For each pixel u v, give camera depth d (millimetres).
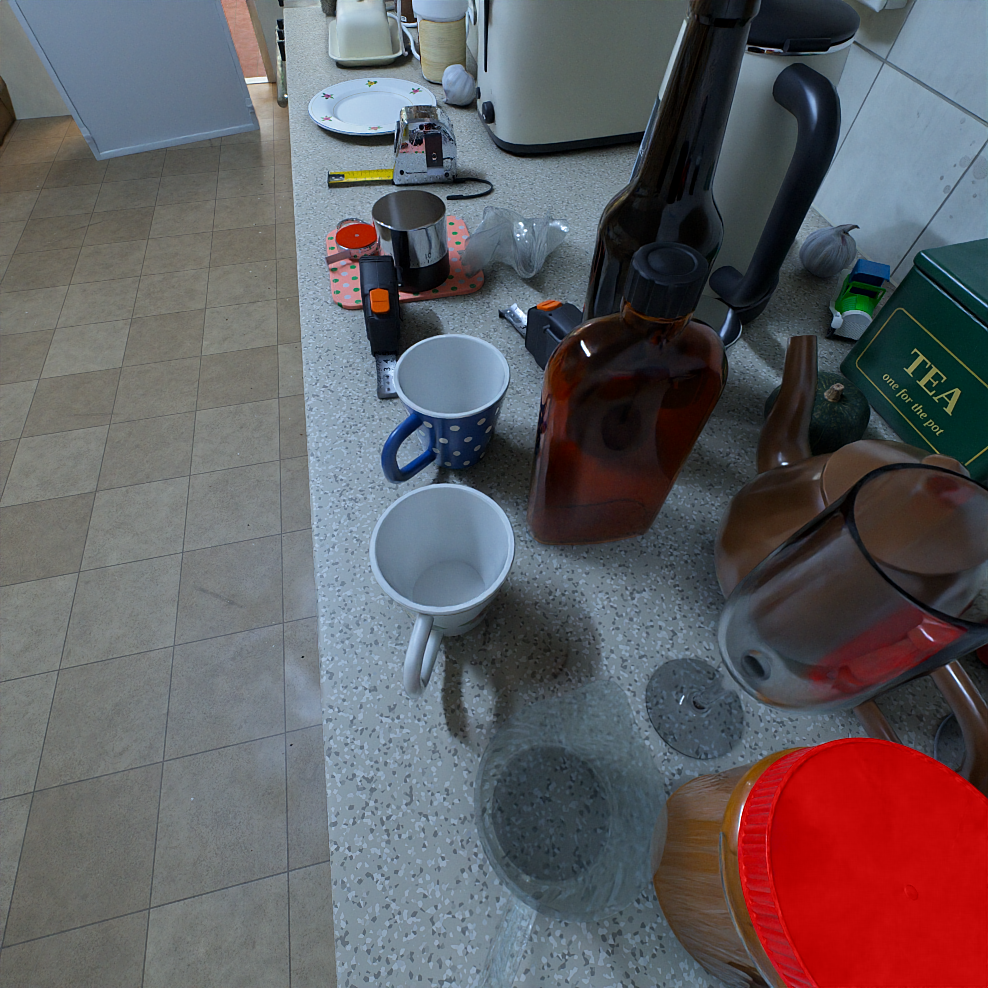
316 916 985
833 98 334
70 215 2256
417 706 327
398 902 275
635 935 268
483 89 703
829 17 362
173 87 2446
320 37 933
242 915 985
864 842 165
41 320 1888
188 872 1020
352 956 263
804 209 370
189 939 966
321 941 966
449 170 654
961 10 459
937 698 332
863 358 460
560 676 338
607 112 678
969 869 162
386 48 856
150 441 1593
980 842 165
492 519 320
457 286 546
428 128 612
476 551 355
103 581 1346
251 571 1364
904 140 526
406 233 486
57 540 1409
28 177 2423
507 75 635
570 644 349
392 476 373
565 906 274
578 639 351
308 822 1066
